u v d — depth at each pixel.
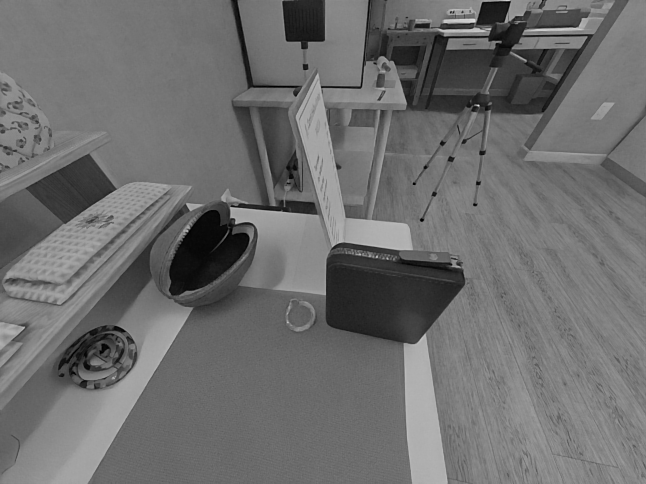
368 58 3.311
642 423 0.749
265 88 1.033
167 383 0.221
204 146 0.806
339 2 0.805
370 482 0.170
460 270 0.153
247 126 1.093
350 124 2.712
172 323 0.265
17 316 0.194
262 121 1.251
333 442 0.187
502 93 3.314
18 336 0.182
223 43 0.846
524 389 0.826
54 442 0.193
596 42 1.458
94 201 0.336
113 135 0.505
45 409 0.210
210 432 0.194
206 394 0.213
